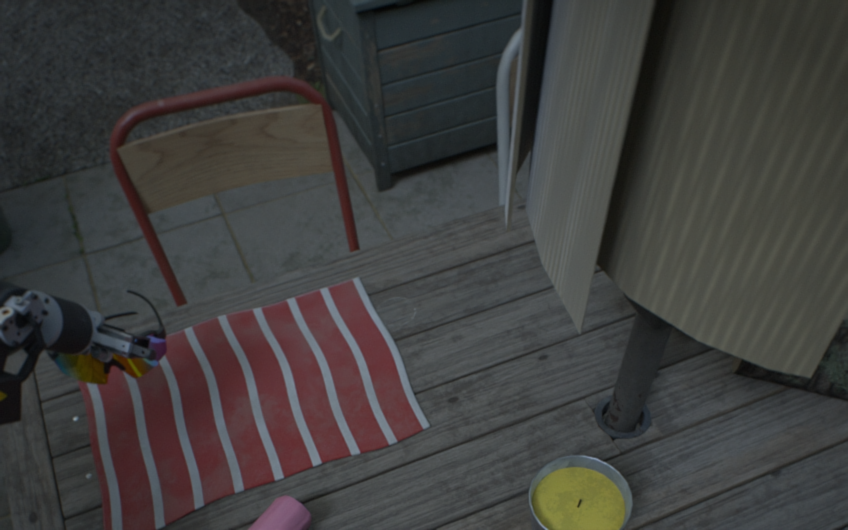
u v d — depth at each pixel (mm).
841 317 468
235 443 882
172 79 2590
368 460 868
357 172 2306
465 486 846
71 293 2064
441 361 942
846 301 457
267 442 882
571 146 466
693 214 455
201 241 2160
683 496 833
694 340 950
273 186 2280
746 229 442
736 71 383
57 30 2774
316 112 1155
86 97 2547
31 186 2309
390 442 876
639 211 479
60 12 2840
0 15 2839
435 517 827
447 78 2033
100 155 2380
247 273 2091
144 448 882
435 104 2086
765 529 809
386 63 1927
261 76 2587
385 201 2231
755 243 447
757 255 453
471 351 949
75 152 2391
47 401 931
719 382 914
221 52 2671
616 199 489
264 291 1013
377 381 925
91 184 2305
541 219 549
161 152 1135
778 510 821
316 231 2171
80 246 2170
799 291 460
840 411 887
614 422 878
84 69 2636
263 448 878
